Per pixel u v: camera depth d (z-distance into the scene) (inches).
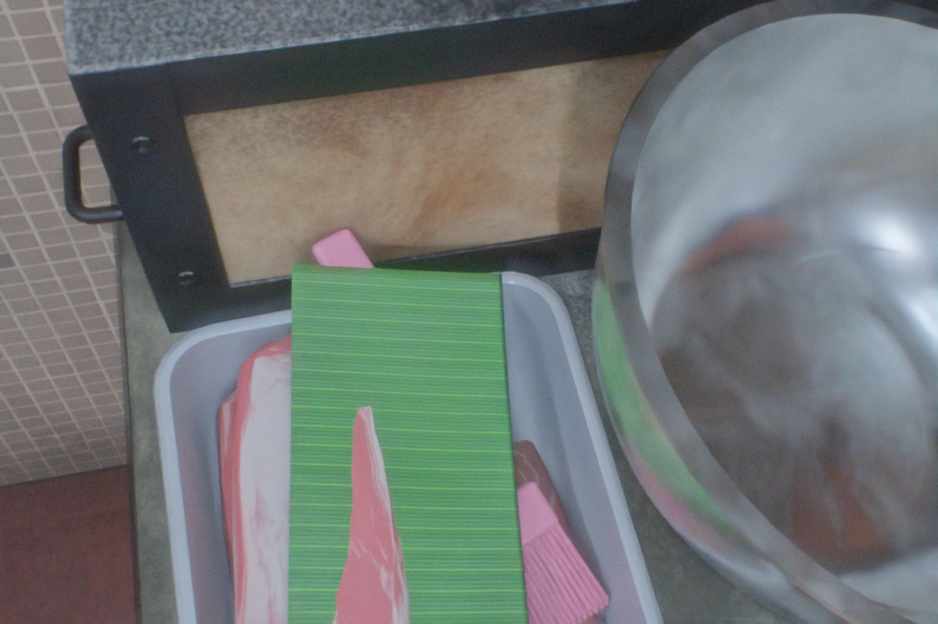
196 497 22.55
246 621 20.16
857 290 23.46
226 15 19.62
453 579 20.95
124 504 56.37
